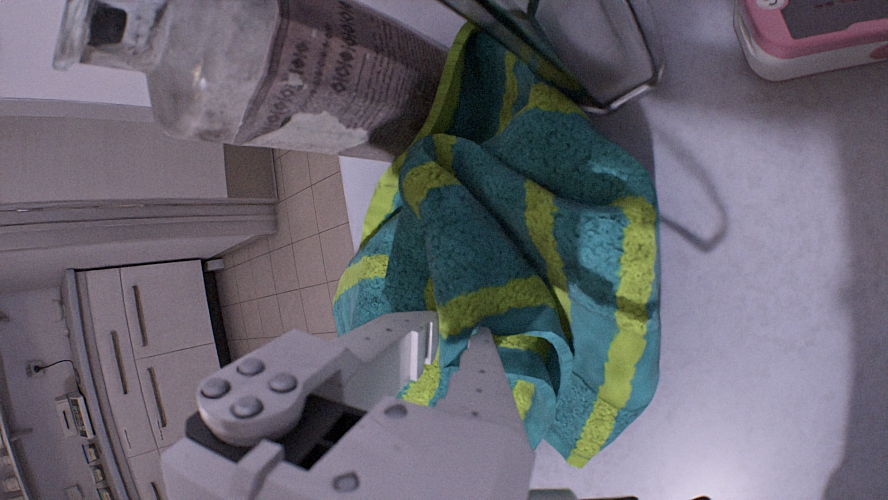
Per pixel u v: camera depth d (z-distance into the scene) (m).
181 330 1.837
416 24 0.187
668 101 0.129
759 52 0.093
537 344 0.142
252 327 2.014
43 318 1.633
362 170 0.215
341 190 1.521
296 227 1.704
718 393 0.126
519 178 0.125
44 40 0.280
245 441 0.068
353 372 0.098
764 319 0.116
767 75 0.103
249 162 1.658
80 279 1.454
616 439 0.150
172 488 0.059
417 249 0.153
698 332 0.130
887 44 0.067
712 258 0.126
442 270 0.125
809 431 0.106
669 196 0.133
